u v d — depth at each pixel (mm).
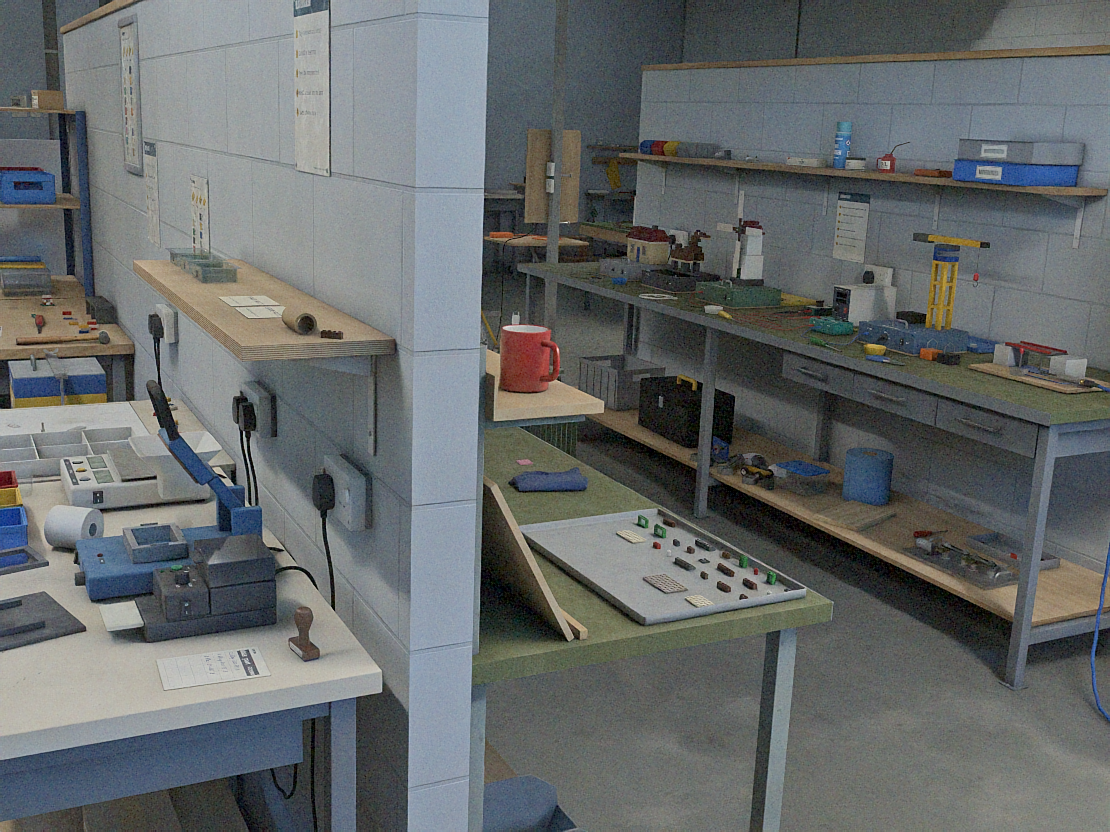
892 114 5129
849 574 4770
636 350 7166
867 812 3102
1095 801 3196
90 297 4684
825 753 3388
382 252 1788
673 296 5712
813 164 5431
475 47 1638
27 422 3097
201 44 2831
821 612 2171
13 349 4009
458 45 1627
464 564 1813
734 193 6179
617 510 2646
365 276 1867
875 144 5234
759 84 5930
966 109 4762
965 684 3850
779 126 5814
